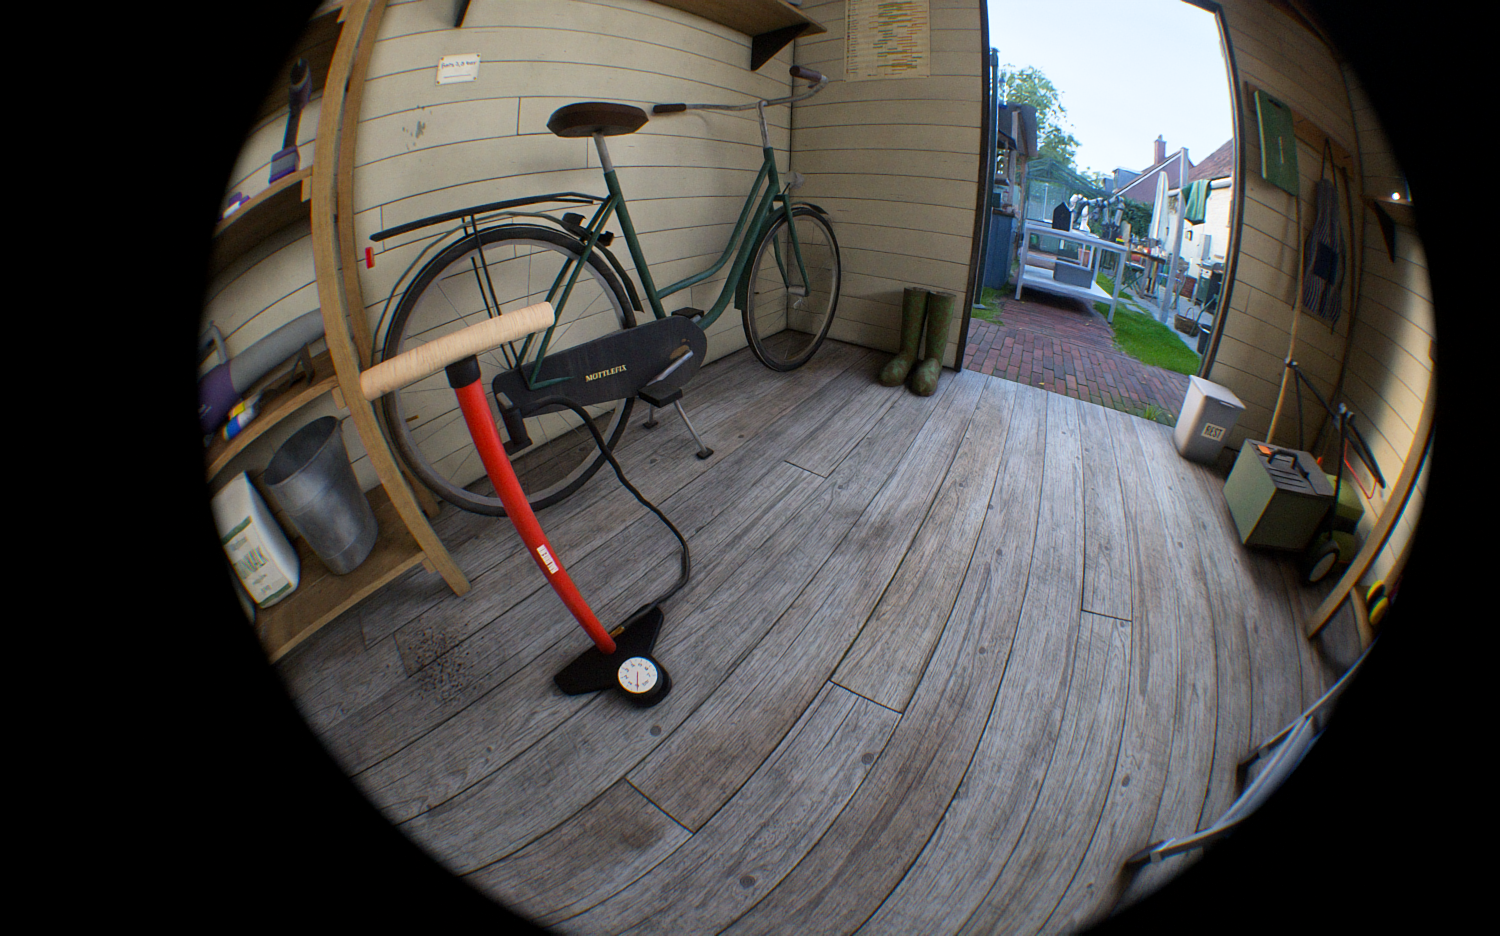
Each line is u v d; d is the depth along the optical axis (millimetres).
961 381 1637
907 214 1594
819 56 1471
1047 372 1772
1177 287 4224
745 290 1262
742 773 357
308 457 289
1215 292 4622
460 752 199
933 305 1513
